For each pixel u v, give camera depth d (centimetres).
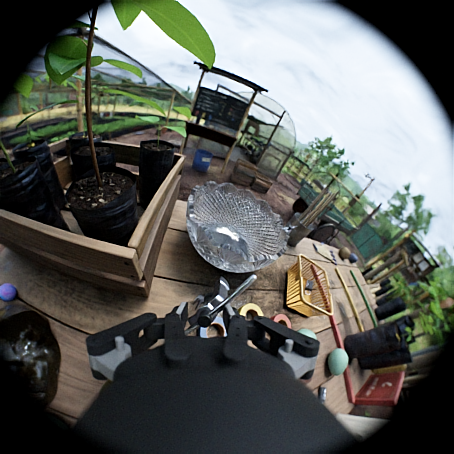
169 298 24.1
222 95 177.7
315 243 64.6
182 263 30.8
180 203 45.7
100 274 14.8
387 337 14.7
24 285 10.0
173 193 30.6
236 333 6.6
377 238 284.8
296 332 6.6
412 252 158.7
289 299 30.6
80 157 13.1
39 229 7.2
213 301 12.7
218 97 180.5
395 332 13.4
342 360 17.9
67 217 22.2
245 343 5.2
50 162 15.0
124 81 306.5
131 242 11.7
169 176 22.8
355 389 14.4
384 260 238.4
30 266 12.6
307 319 30.5
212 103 188.7
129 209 13.5
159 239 24.9
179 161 29.3
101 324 15.3
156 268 27.4
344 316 34.9
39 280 12.7
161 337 8.1
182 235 36.5
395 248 212.7
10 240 7.9
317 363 21.1
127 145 28.0
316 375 18.6
